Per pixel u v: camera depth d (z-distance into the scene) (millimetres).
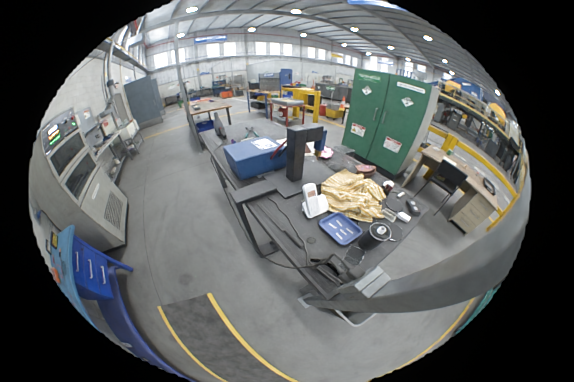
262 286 1132
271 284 1148
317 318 884
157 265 1196
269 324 854
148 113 4802
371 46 10394
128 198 1927
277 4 3114
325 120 4342
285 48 11225
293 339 732
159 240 1430
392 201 704
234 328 802
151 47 5398
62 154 711
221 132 1285
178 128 4344
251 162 798
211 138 1331
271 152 817
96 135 1844
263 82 4301
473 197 1052
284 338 743
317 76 10744
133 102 4067
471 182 1060
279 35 9431
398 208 667
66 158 796
